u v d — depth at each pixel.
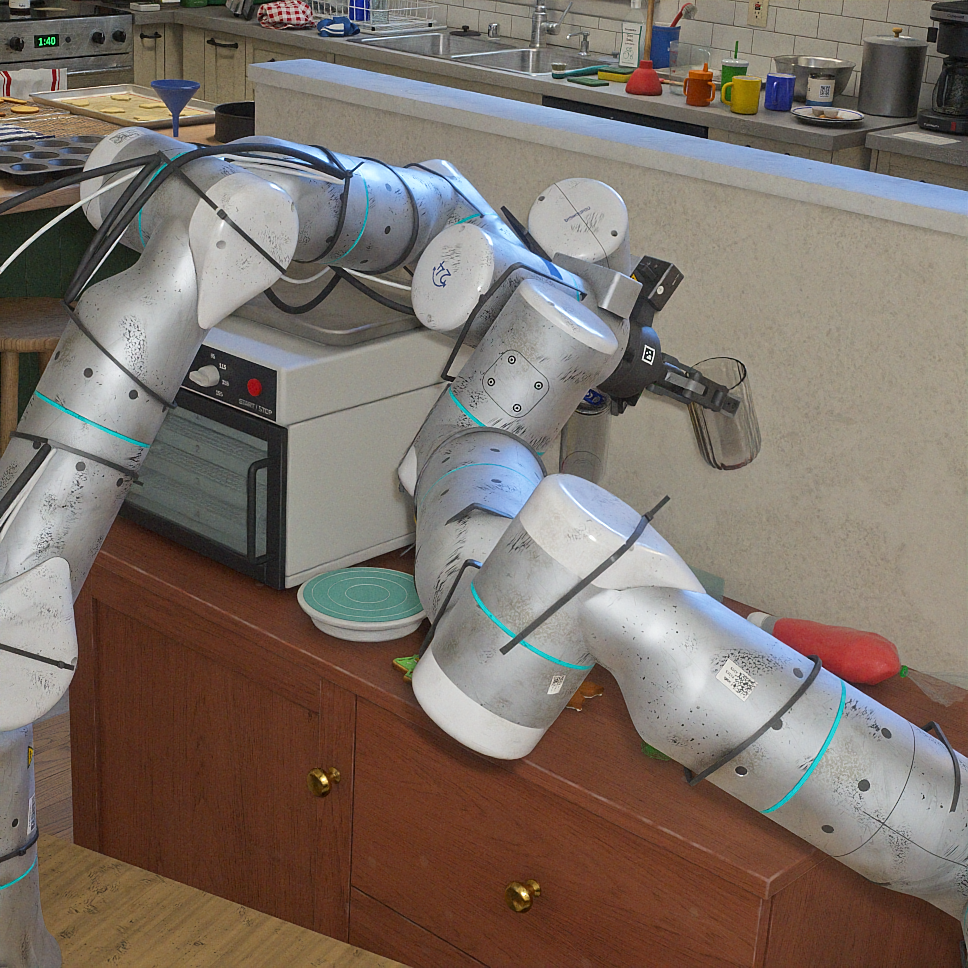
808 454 2.091
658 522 2.265
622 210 1.781
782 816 1.198
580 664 1.203
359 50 5.943
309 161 1.597
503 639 1.190
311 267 2.409
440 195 1.796
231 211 1.458
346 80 2.479
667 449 2.229
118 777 2.365
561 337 1.513
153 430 1.504
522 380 1.526
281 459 2.065
